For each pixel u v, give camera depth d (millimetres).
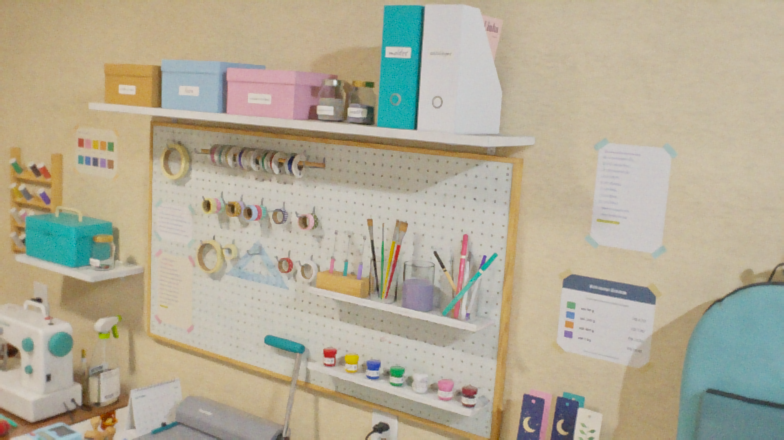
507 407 1824
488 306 1800
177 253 2349
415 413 1935
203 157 2248
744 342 1390
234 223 2206
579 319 1709
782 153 1462
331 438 2119
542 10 1690
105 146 2517
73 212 2641
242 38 2160
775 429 1337
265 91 1874
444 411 1889
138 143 2430
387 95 1673
